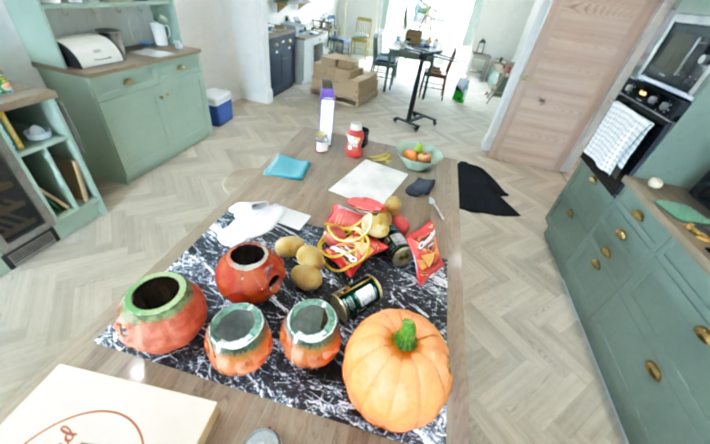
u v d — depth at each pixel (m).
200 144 3.349
